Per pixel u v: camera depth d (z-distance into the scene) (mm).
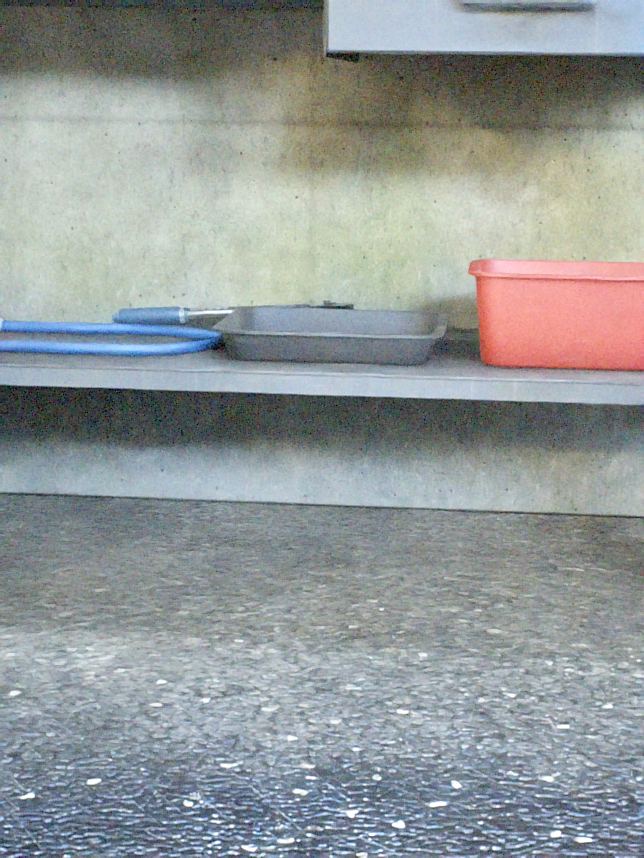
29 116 2848
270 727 1898
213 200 2839
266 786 1737
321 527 2773
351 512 2875
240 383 2381
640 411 2822
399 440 2875
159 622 2267
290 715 1935
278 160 2816
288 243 2838
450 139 2779
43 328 2712
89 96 2831
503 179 2781
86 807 1681
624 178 2760
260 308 2690
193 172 2834
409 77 2769
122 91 2824
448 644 2192
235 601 2365
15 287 2901
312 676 2065
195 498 2933
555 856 1586
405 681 2052
